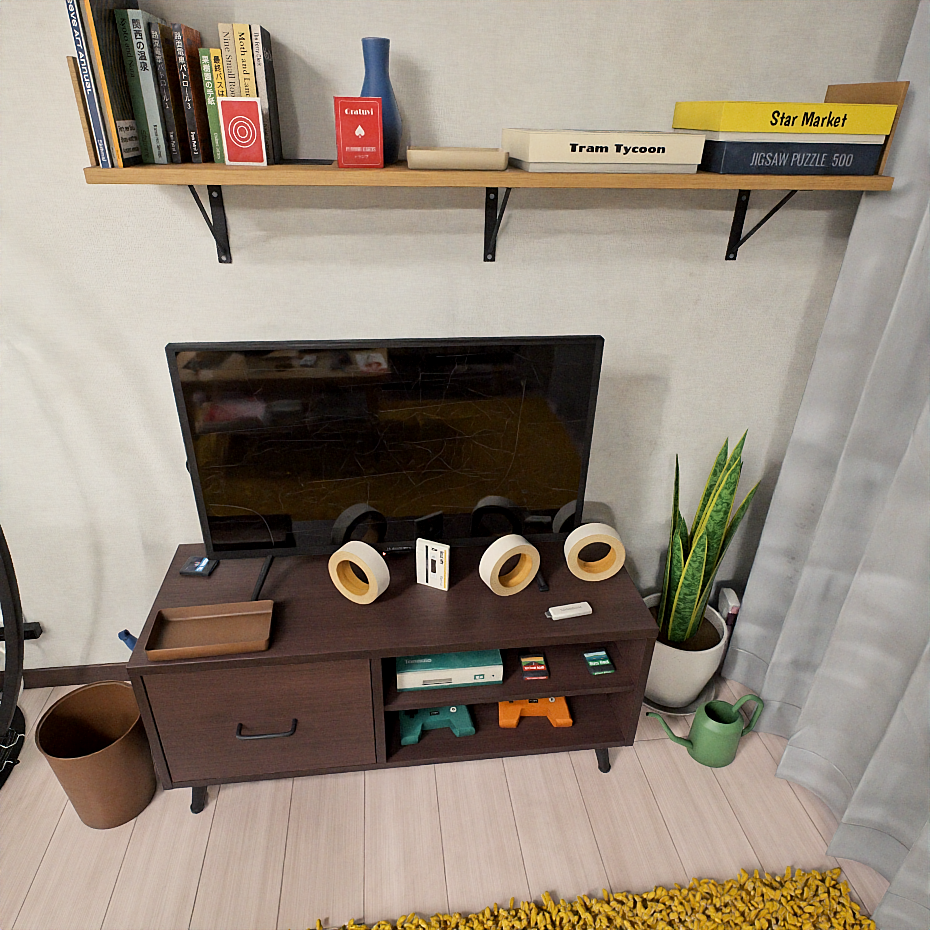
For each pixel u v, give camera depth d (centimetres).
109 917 113.1
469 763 141.1
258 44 92.9
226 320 122.0
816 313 136.0
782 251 128.7
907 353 106.0
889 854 118.6
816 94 115.8
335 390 111.3
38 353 120.7
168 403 128.2
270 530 122.9
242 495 118.7
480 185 95.1
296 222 115.4
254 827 127.7
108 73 85.2
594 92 111.4
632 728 131.3
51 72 101.0
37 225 110.7
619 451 146.1
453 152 94.9
